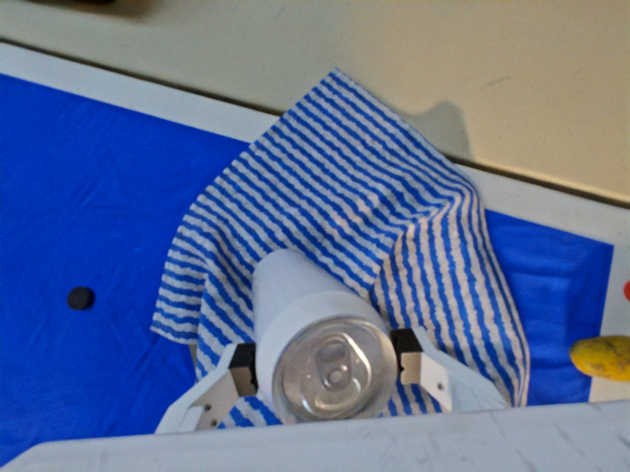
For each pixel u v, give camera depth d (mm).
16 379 315
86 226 342
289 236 303
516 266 302
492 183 321
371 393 113
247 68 369
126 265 330
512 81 342
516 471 58
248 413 207
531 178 328
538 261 302
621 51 339
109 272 330
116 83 378
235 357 113
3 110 380
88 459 72
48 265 336
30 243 343
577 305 291
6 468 73
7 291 334
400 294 300
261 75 365
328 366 105
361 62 359
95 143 362
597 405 69
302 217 305
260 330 120
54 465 71
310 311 107
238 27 381
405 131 335
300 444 68
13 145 369
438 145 333
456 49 354
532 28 352
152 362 309
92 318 322
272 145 341
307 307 109
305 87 358
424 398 264
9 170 363
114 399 304
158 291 322
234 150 347
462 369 92
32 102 379
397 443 66
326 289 118
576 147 322
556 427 65
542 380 281
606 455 58
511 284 299
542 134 327
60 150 363
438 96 344
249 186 333
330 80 353
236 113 358
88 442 77
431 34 360
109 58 385
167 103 367
